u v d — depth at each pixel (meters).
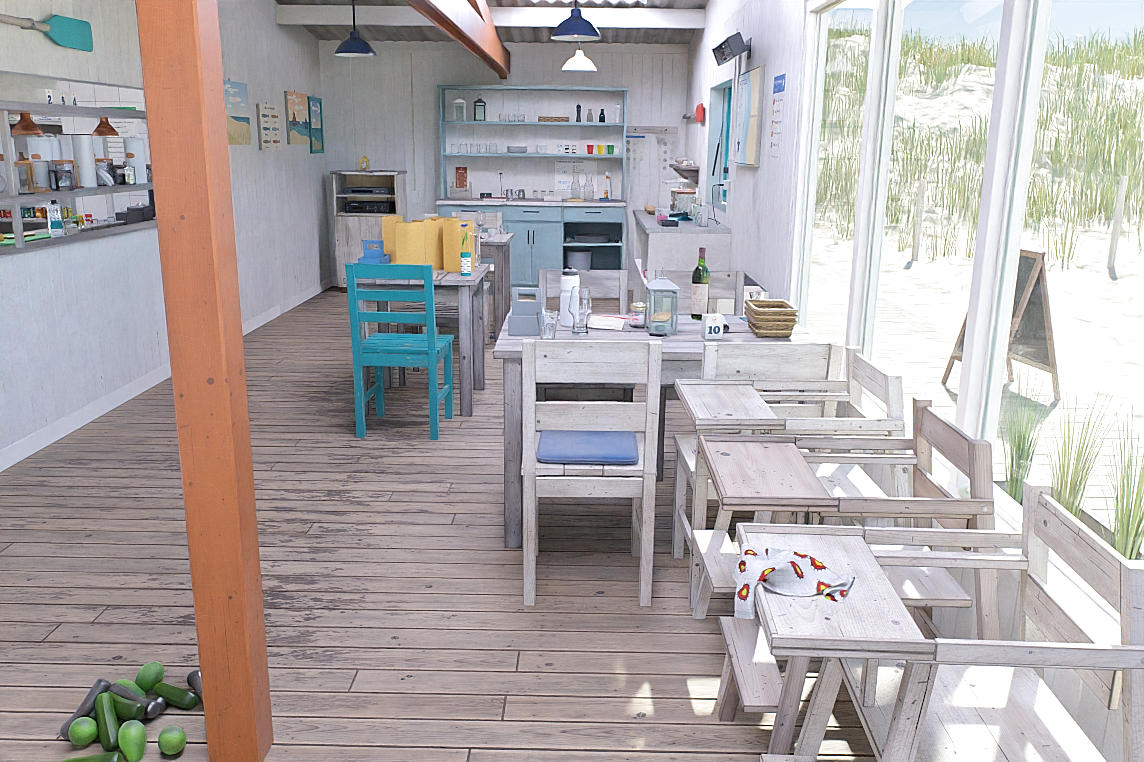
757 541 1.697
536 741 2.387
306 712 2.498
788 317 3.530
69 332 4.820
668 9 7.881
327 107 9.355
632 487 2.995
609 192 9.349
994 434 2.469
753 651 2.210
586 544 3.561
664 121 9.341
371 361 4.714
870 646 1.331
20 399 4.408
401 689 2.608
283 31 8.140
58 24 4.601
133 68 5.457
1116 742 1.718
